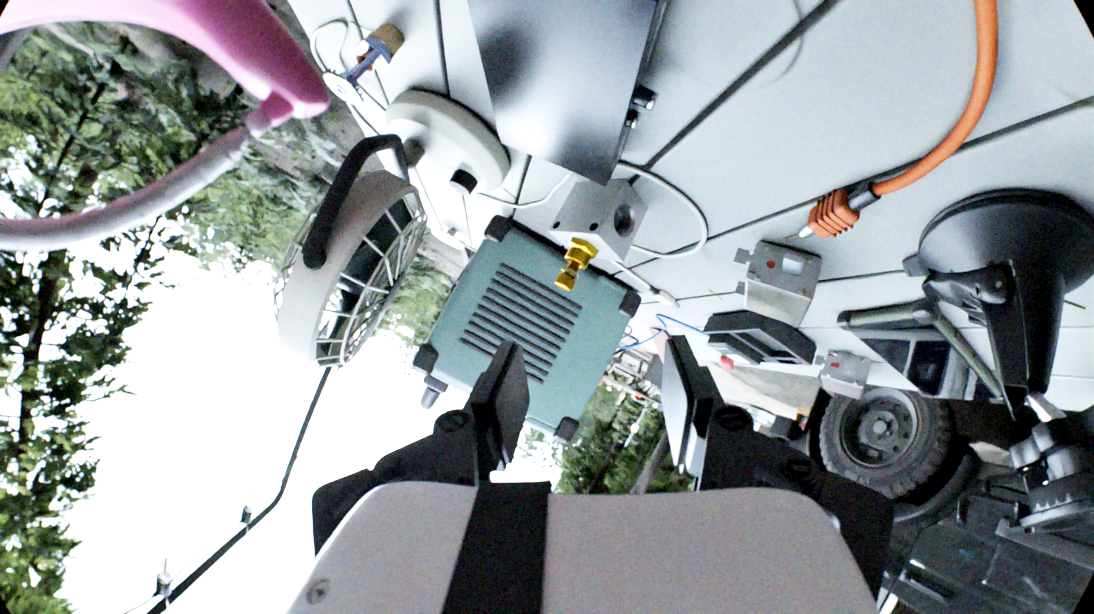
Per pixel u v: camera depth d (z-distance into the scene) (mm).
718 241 216
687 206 199
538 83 124
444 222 603
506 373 107
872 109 72
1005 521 474
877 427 1241
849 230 127
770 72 87
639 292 423
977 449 1330
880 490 1036
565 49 100
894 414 1195
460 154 227
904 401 1149
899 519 896
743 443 67
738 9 72
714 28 84
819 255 160
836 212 110
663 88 123
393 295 257
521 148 184
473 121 209
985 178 55
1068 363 58
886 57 54
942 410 907
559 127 149
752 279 178
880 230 112
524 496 56
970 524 606
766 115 105
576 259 221
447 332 369
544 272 391
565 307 393
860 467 1207
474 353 373
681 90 119
